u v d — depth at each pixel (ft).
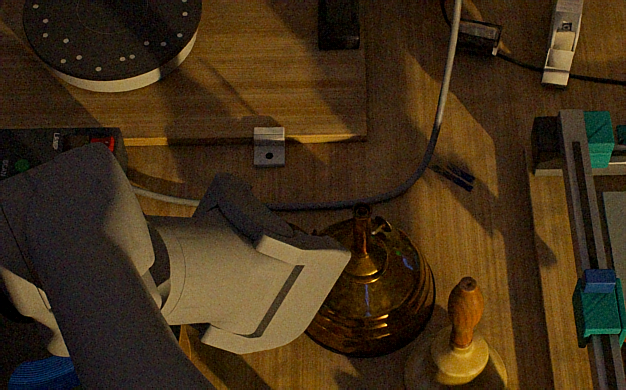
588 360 3.066
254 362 3.142
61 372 2.687
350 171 3.467
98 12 3.641
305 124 3.519
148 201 3.437
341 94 3.575
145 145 3.544
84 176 1.763
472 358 2.918
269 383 3.108
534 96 3.590
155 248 2.128
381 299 3.058
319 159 3.495
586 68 3.640
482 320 3.184
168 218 2.225
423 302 3.131
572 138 3.187
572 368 3.056
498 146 3.494
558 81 3.564
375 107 3.592
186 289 2.161
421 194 3.413
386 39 3.738
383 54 3.705
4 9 3.816
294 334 2.620
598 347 2.849
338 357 3.141
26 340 2.727
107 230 1.693
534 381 3.082
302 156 3.503
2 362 2.699
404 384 3.091
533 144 3.315
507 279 3.249
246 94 3.590
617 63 3.645
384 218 3.116
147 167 3.504
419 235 3.337
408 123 3.554
